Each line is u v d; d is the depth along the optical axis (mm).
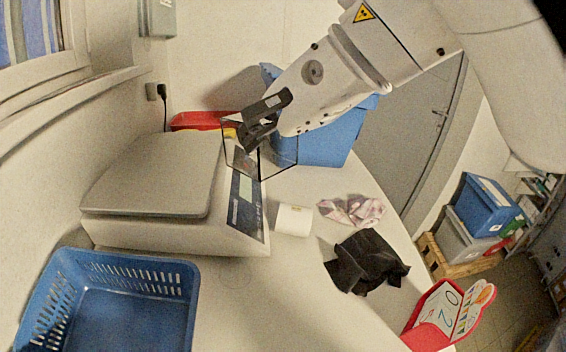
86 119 341
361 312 275
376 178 1292
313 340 251
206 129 737
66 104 232
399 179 1277
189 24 604
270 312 286
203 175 350
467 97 692
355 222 407
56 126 262
